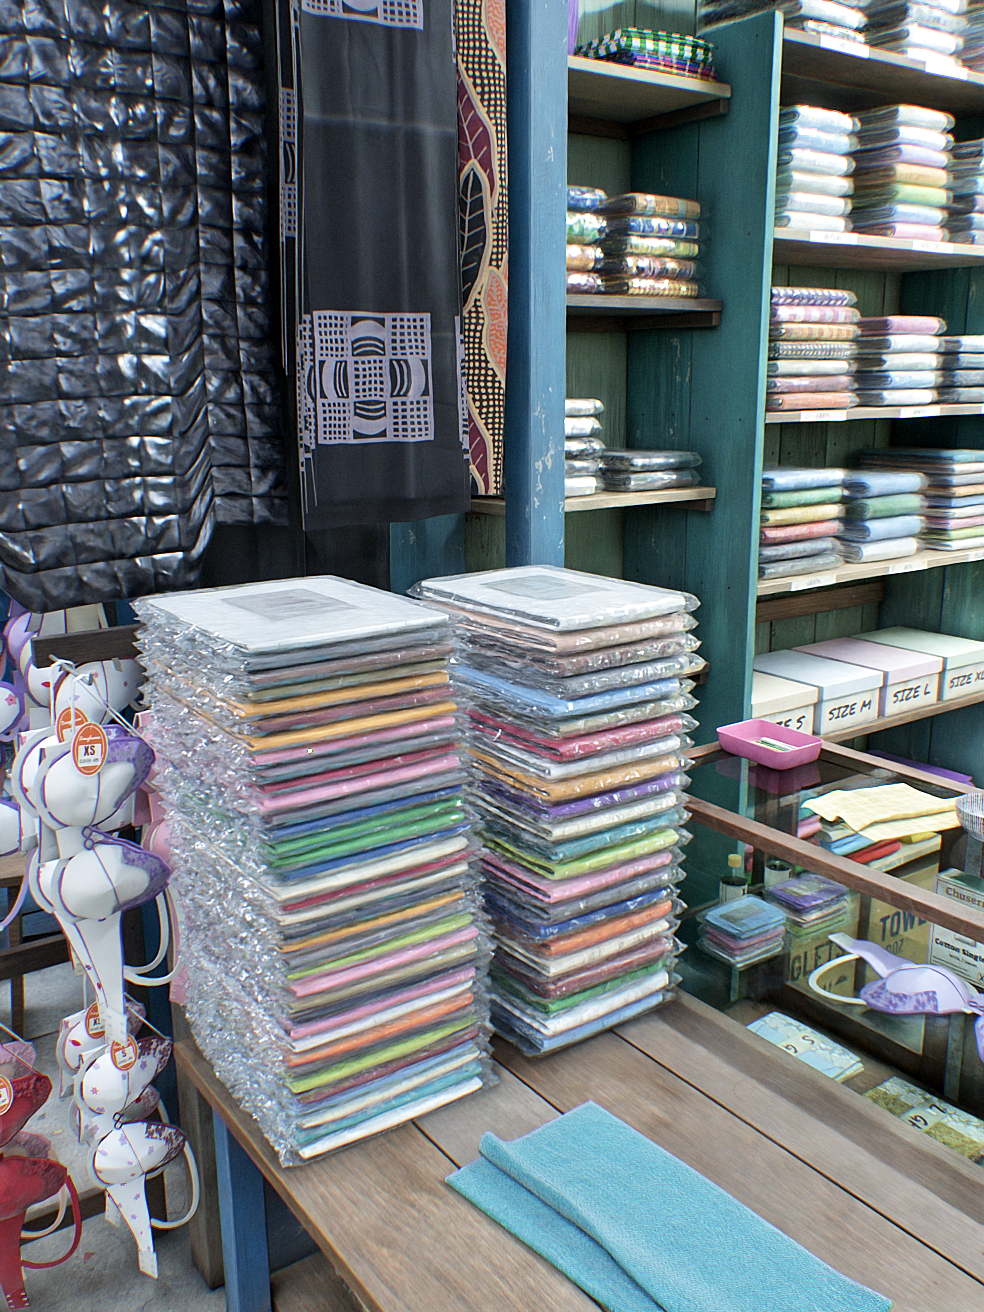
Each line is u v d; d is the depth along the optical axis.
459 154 1.566
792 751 1.853
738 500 2.150
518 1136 1.330
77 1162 2.380
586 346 2.286
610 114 2.153
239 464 1.560
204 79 1.445
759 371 2.068
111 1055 1.813
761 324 2.050
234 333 1.525
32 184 1.352
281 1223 2.045
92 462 1.438
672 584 2.327
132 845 1.604
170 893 1.551
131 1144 1.878
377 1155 1.299
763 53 1.963
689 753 1.941
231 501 1.570
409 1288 1.110
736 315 2.092
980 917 1.353
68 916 1.470
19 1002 2.721
